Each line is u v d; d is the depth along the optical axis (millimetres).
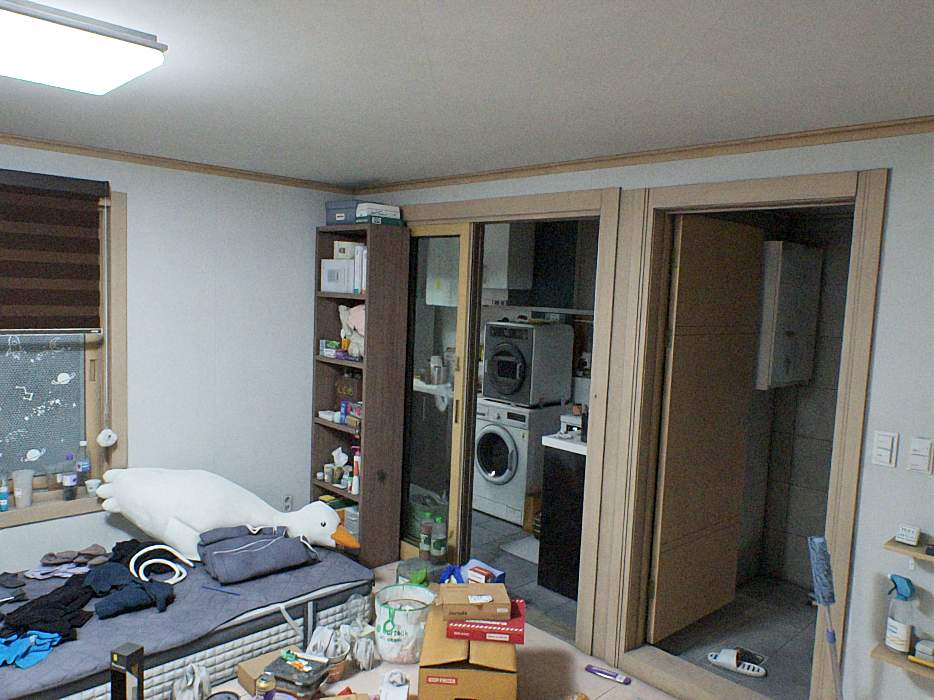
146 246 3669
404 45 1784
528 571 4249
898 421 2357
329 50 1847
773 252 3620
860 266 2410
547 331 5031
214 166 3833
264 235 4124
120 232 3560
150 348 3733
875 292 2377
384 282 4044
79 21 1664
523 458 4974
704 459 3397
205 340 3937
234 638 2962
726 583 3681
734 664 3223
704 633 3580
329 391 4490
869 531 2432
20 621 2697
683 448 3255
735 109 2255
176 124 2833
